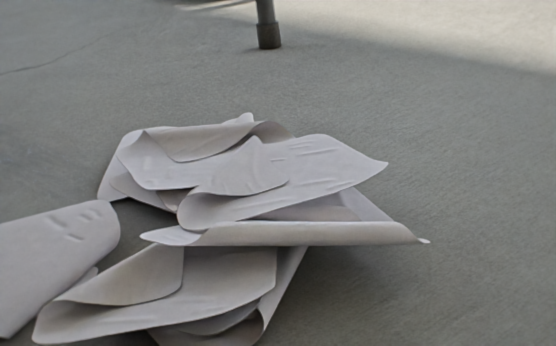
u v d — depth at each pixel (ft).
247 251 2.716
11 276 2.802
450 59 4.296
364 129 3.692
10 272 2.823
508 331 2.436
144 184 3.157
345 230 2.599
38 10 5.911
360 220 2.787
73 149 3.823
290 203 2.791
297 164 3.063
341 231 2.597
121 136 3.890
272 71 4.392
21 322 2.653
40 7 5.974
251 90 4.200
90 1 5.949
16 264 2.859
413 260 2.803
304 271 2.814
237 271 2.615
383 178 3.301
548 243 2.800
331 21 4.993
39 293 2.729
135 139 3.702
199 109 4.064
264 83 4.262
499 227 2.917
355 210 2.931
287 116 3.890
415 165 3.365
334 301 2.655
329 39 4.726
